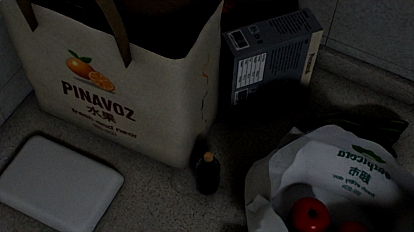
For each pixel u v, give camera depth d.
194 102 0.869
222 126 1.039
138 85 0.830
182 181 0.978
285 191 0.968
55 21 0.796
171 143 0.925
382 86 1.068
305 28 0.944
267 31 0.939
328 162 0.937
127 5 0.942
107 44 0.784
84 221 0.911
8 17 0.835
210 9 0.859
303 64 1.005
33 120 1.038
